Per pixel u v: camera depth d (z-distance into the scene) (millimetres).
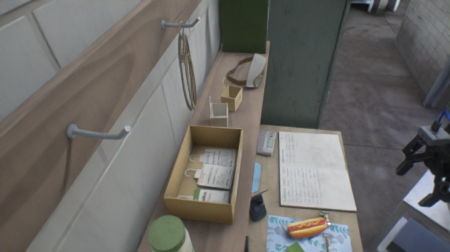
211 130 639
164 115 661
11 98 265
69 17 329
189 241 381
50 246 332
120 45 358
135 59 400
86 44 364
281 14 1091
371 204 2010
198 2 687
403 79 3196
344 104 2892
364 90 3064
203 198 555
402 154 2351
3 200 213
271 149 1274
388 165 2269
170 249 345
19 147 223
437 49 2807
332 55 1169
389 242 1582
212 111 746
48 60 305
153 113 597
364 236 1834
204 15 939
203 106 803
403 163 581
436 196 502
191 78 573
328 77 1247
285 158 1249
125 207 509
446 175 494
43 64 299
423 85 3015
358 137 2525
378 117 2718
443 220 1149
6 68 257
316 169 1197
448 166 492
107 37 332
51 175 260
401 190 2086
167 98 672
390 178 2172
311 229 959
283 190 1122
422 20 3150
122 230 504
